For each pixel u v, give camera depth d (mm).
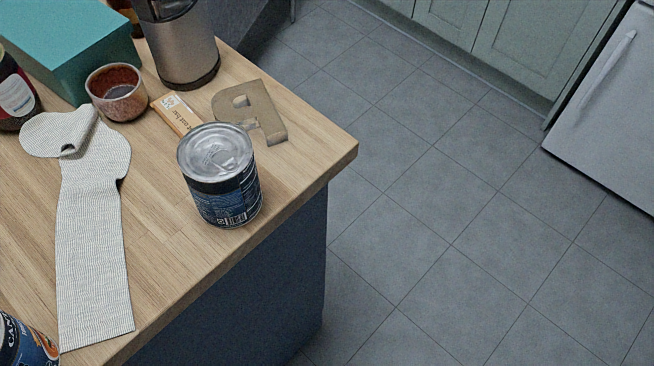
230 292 754
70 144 665
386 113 1929
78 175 651
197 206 598
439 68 2075
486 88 2017
